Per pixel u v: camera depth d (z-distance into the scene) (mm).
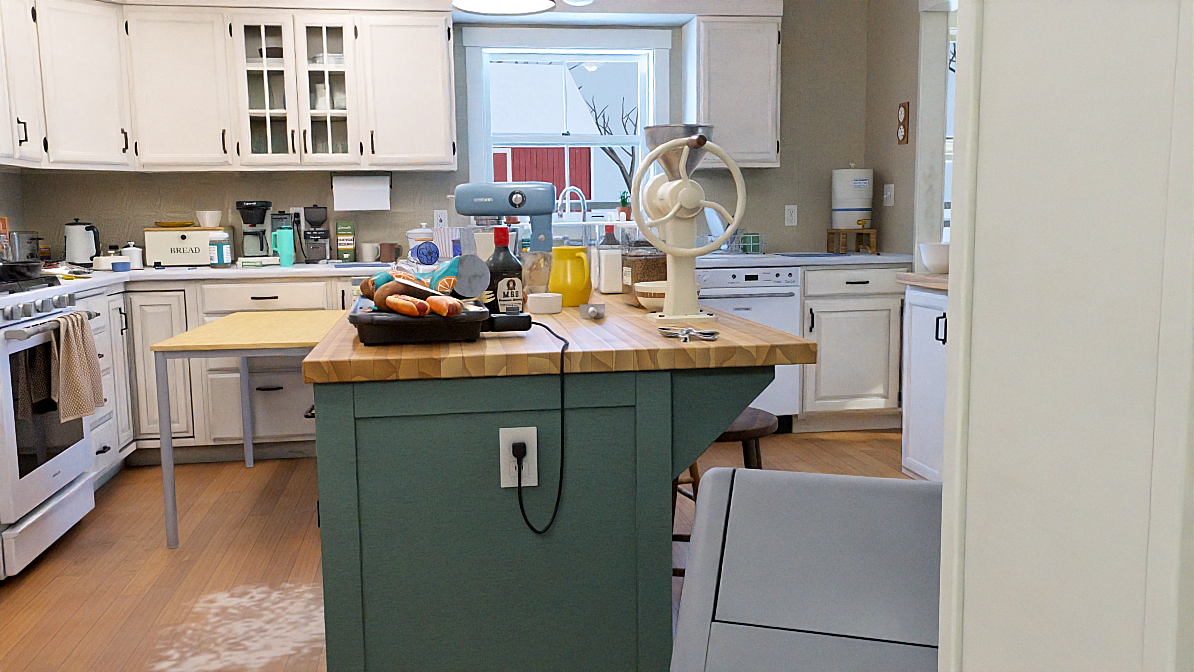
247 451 4718
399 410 1876
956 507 457
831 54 5621
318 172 5269
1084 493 372
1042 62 389
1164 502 326
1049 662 398
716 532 1170
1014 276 411
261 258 5019
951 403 457
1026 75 399
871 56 5592
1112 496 357
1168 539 325
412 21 4945
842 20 5607
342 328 2332
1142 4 335
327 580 1894
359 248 5354
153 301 4652
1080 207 369
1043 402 395
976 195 438
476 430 1909
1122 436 350
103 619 2977
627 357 1915
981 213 434
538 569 1961
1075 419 376
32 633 2889
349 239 5241
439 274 2166
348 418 1863
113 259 4778
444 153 5044
